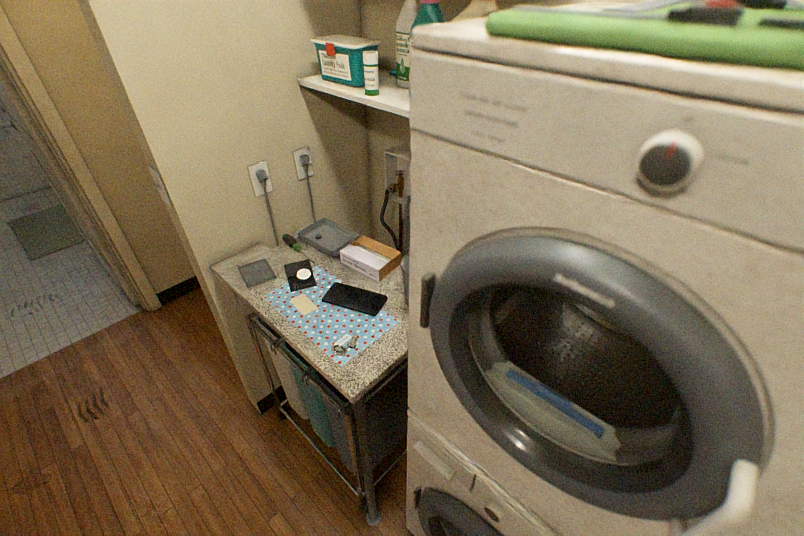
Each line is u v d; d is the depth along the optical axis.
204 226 1.276
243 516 1.554
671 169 0.329
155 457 1.736
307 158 1.433
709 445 0.400
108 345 2.237
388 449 1.588
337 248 1.381
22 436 1.809
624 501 0.529
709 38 0.304
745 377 0.372
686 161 0.319
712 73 0.303
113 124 1.909
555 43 0.378
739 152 0.311
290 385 1.567
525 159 0.443
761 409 0.383
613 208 0.404
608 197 0.403
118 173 2.012
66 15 1.634
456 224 0.572
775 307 0.346
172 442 1.791
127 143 1.985
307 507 1.581
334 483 1.654
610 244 0.431
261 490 1.631
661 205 0.368
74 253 2.931
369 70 1.090
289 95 1.299
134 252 2.235
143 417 1.887
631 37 0.334
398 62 1.168
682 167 0.323
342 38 1.210
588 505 0.660
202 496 1.611
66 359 2.157
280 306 1.193
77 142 1.838
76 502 1.591
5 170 3.484
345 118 1.511
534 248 0.455
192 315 2.428
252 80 1.189
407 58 1.139
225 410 1.919
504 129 0.444
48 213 3.371
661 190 0.362
